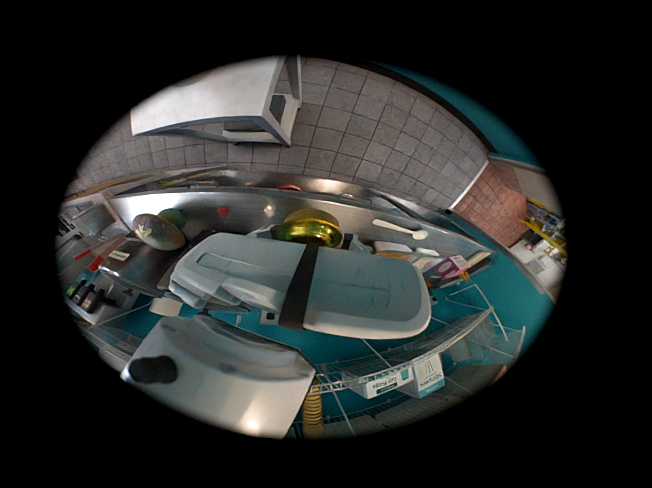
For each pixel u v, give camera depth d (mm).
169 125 96
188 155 576
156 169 574
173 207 203
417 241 349
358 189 792
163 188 281
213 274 74
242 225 273
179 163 609
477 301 643
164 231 154
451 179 785
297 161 779
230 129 353
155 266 190
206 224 259
